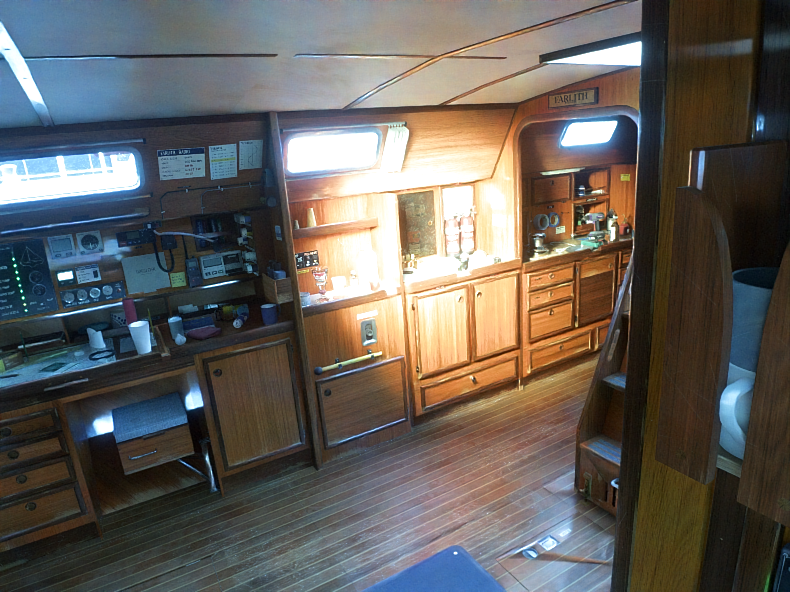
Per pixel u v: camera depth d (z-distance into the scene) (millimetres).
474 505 2469
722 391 417
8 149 1930
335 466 2866
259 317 2799
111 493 2643
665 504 657
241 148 2404
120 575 2185
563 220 4039
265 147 2461
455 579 2047
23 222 2150
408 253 3656
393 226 2843
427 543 2254
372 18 1183
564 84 2671
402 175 2999
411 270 3310
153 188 2332
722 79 496
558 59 1848
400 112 2683
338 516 2468
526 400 3416
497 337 3328
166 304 2940
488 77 2261
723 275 391
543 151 3443
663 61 543
